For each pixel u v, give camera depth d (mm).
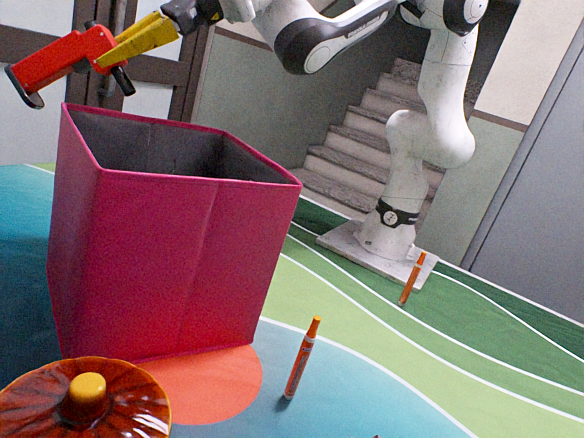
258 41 2090
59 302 581
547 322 1116
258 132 2451
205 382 577
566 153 1658
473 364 820
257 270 615
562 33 1561
